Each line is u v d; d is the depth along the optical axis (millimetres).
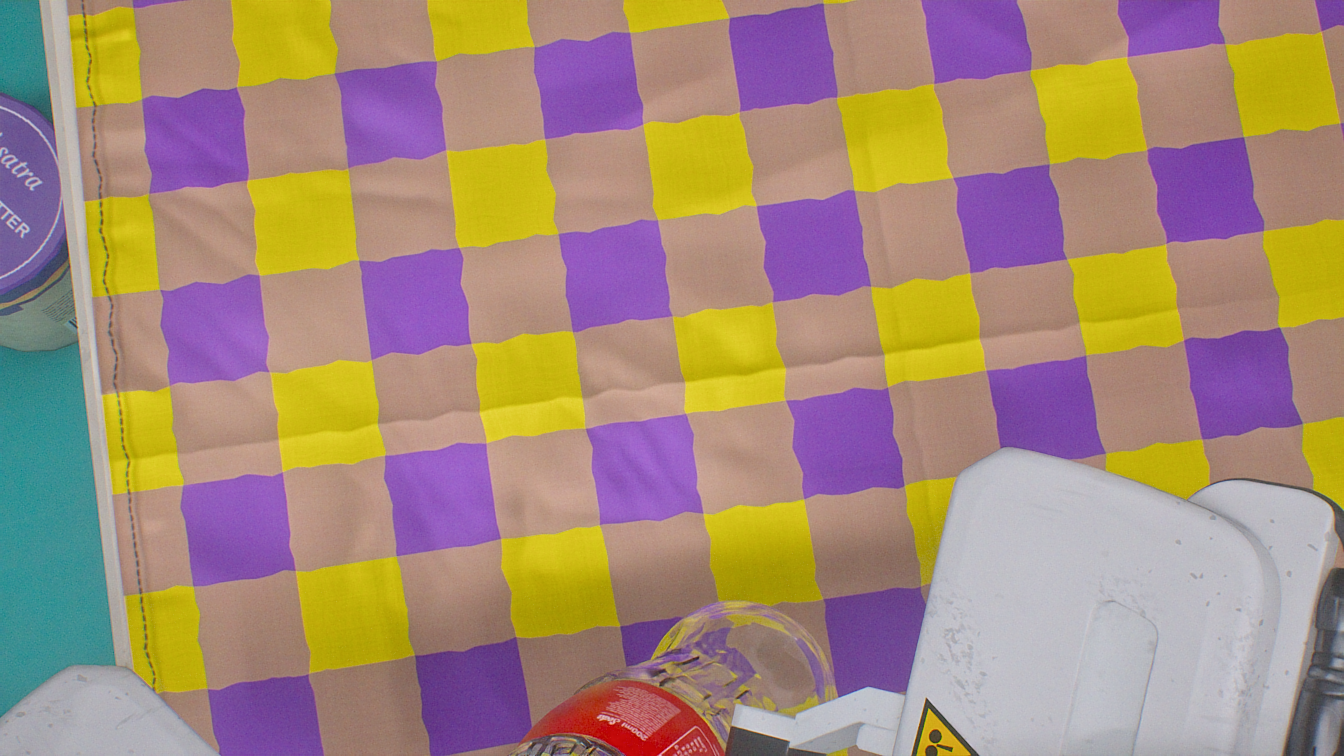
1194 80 846
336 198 839
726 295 834
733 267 836
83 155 842
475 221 838
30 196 1014
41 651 1105
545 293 834
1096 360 831
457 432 826
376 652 815
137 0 850
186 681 814
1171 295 834
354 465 825
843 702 576
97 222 838
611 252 836
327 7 850
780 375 830
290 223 838
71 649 1105
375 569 819
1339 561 820
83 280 836
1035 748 541
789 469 825
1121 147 842
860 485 824
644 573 819
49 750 544
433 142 842
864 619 817
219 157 841
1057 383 829
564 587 819
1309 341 832
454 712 812
